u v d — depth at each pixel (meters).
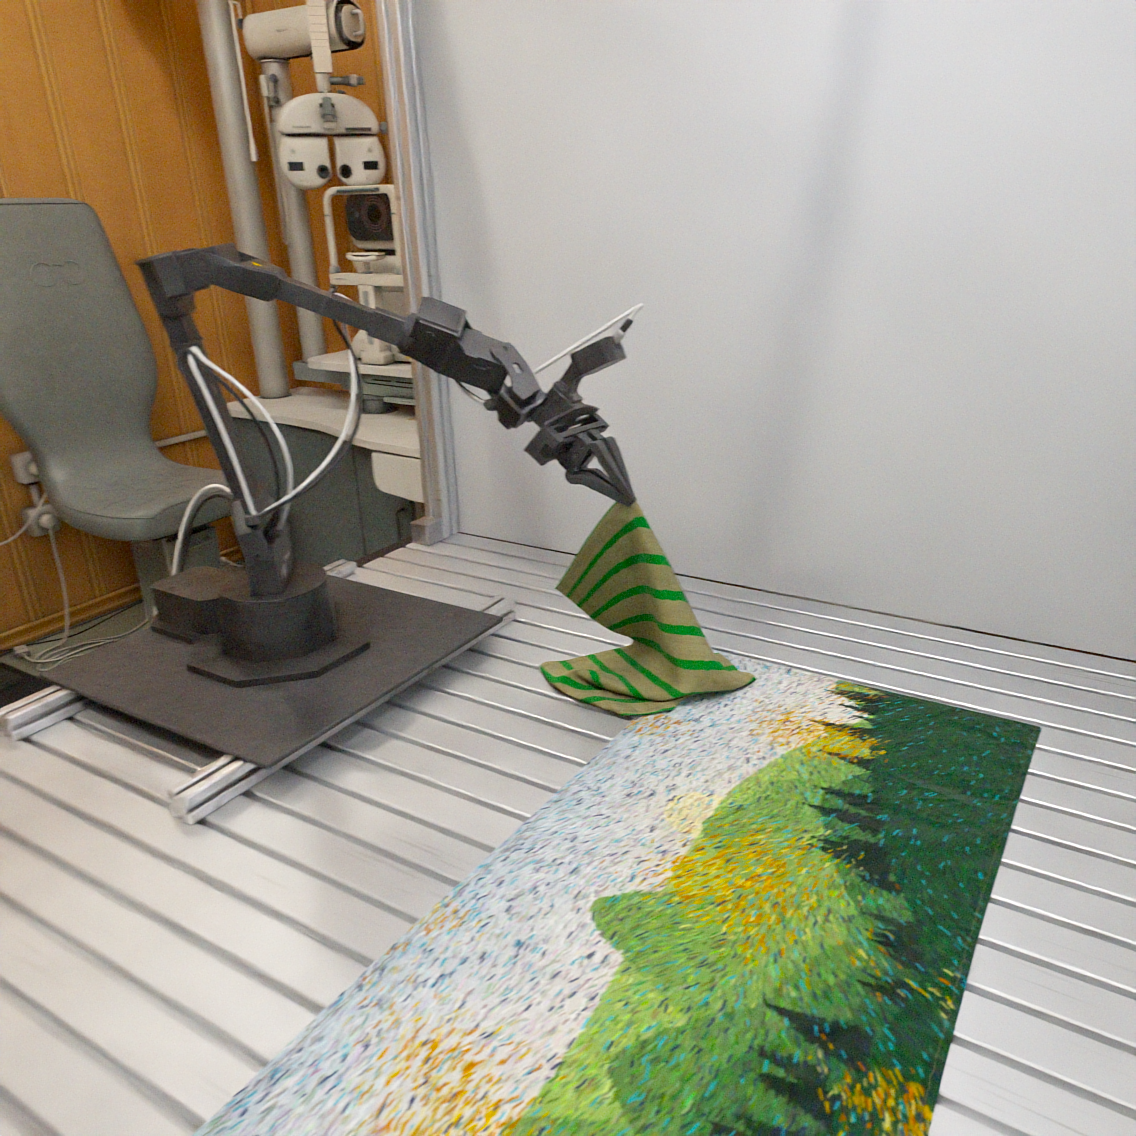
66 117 2.764
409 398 2.768
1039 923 0.709
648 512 1.374
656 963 0.681
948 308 1.067
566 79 1.220
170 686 1.029
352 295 3.379
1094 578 1.080
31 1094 0.602
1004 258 1.021
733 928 0.711
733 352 1.221
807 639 1.165
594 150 1.231
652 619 1.083
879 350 1.122
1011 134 0.981
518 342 1.397
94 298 2.698
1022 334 1.036
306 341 3.088
